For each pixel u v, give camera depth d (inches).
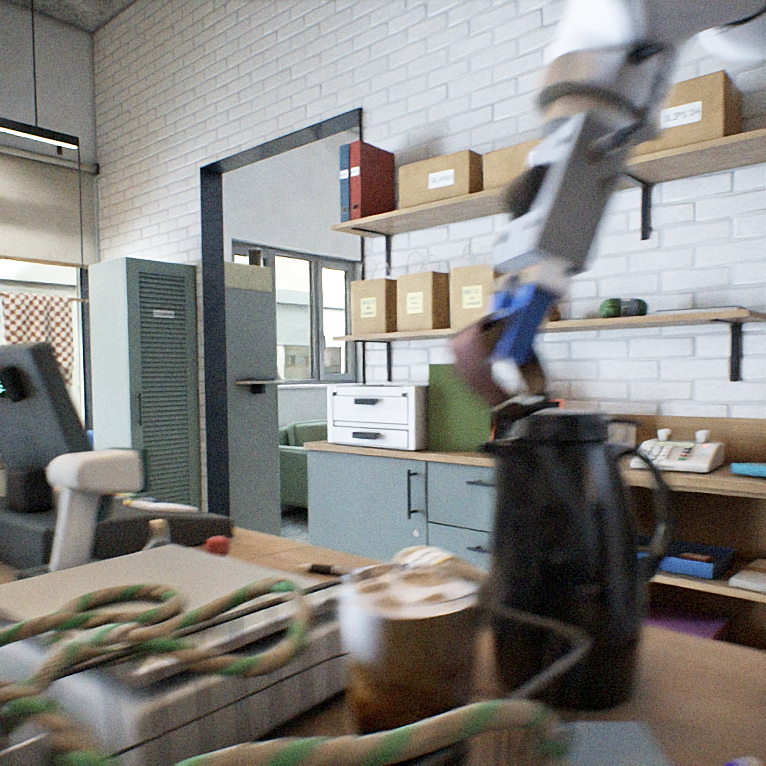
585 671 20.36
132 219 163.06
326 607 20.97
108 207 170.53
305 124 120.86
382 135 109.00
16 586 22.51
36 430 37.81
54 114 165.25
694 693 21.68
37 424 37.34
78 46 169.25
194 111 143.83
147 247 158.87
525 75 91.51
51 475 30.41
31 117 161.27
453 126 99.64
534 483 21.04
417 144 104.41
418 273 96.72
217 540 32.23
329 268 242.79
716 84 67.85
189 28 143.52
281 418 221.61
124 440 136.69
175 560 25.48
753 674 22.99
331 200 236.44
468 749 17.25
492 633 22.15
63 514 30.08
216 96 138.23
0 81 156.01
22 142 159.89
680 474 67.58
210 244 144.68
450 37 99.31
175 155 149.39
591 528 20.37
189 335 144.53
